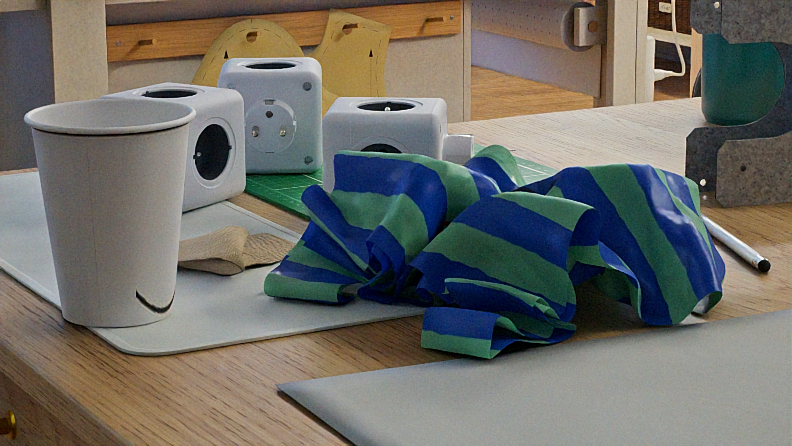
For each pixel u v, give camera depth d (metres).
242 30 3.349
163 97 1.340
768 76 1.582
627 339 1.023
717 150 1.309
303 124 1.406
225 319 1.058
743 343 1.016
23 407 1.107
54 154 1.019
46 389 0.968
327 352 1.005
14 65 3.612
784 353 0.998
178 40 3.329
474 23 3.972
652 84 3.707
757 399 0.928
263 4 3.410
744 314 1.069
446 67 3.612
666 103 1.710
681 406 0.918
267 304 1.086
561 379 0.958
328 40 3.449
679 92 7.148
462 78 3.633
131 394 0.941
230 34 3.340
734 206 1.321
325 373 0.971
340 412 0.909
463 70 3.631
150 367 0.982
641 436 0.878
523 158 1.482
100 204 1.019
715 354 0.997
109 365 0.986
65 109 1.076
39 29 3.466
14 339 1.030
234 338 1.023
